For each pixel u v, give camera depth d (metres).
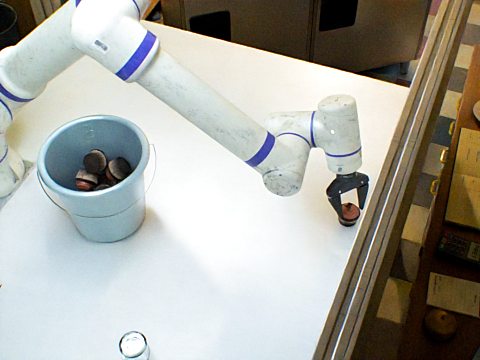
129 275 1.802
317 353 0.649
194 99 1.551
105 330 1.697
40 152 1.729
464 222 1.962
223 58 2.380
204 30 3.593
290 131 1.731
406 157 0.813
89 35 1.442
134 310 1.733
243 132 1.605
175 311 1.731
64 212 1.941
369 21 3.141
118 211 1.754
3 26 3.613
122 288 1.776
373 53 3.306
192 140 2.122
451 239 1.901
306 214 1.930
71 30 1.467
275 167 1.649
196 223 1.912
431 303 1.796
